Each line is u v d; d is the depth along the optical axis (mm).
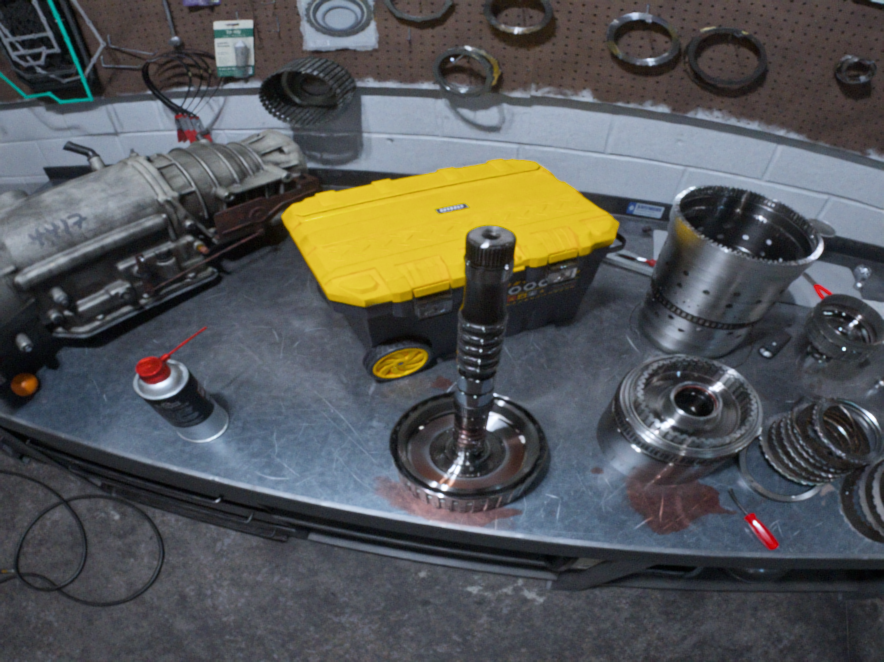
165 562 1532
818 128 1012
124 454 912
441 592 1499
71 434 937
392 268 808
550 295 1034
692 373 884
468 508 828
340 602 1468
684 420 800
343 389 1028
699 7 837
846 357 885
